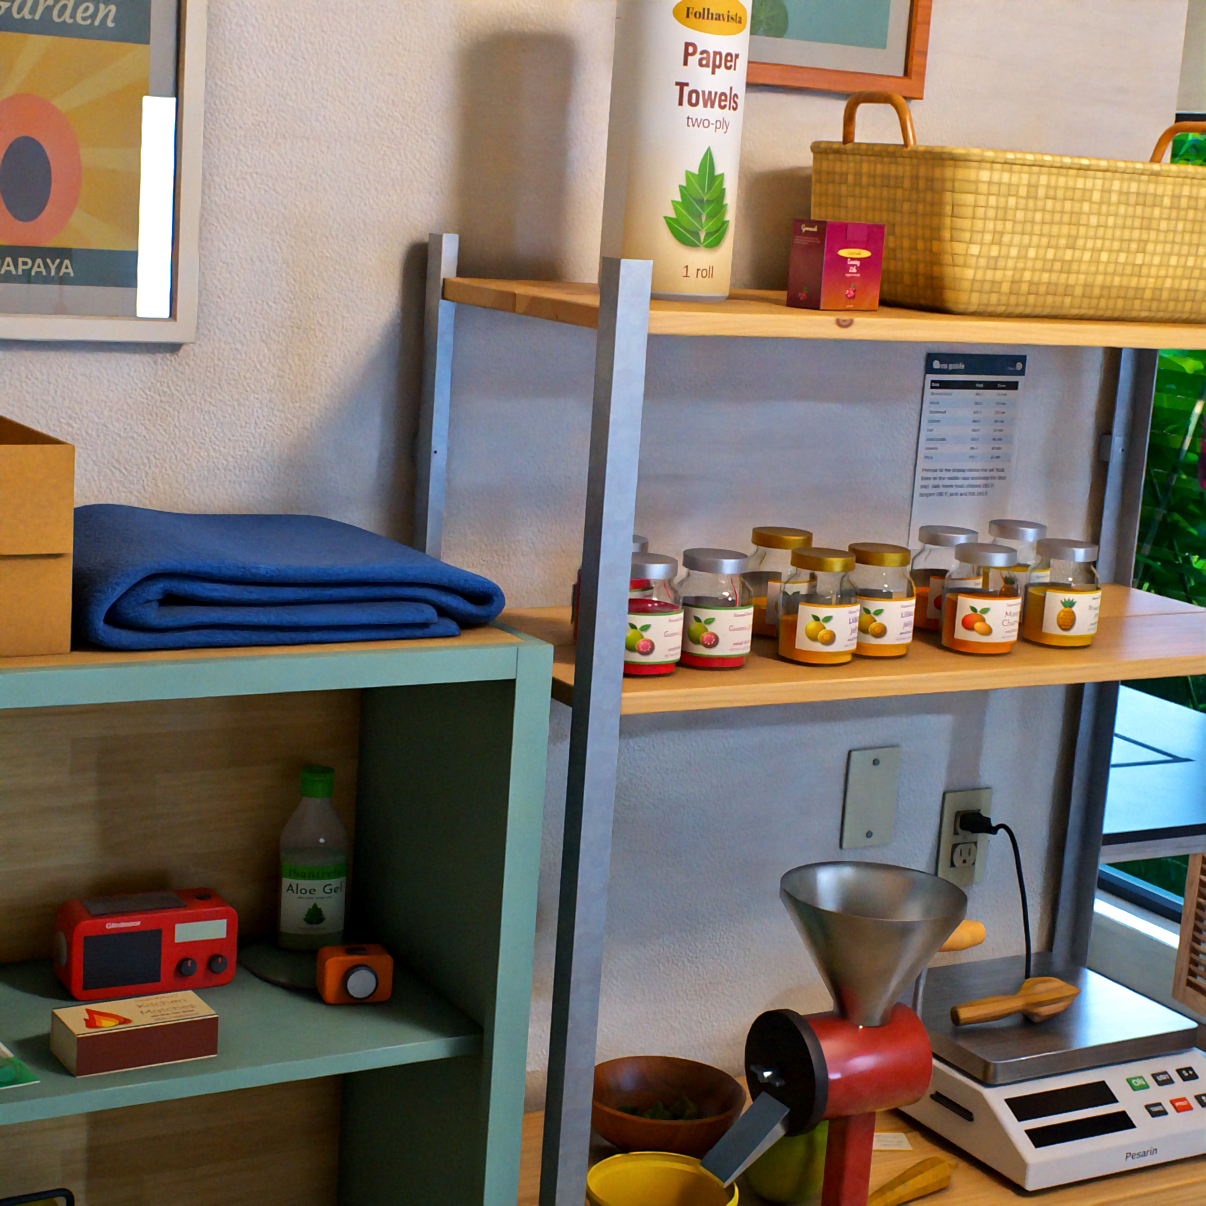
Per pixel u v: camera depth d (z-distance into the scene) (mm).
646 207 1970
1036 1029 2380
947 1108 2335
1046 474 2571
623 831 2380
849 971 2031
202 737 2108
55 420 1987
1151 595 2555
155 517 1910
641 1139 2221
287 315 2075
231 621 1774
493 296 2008
